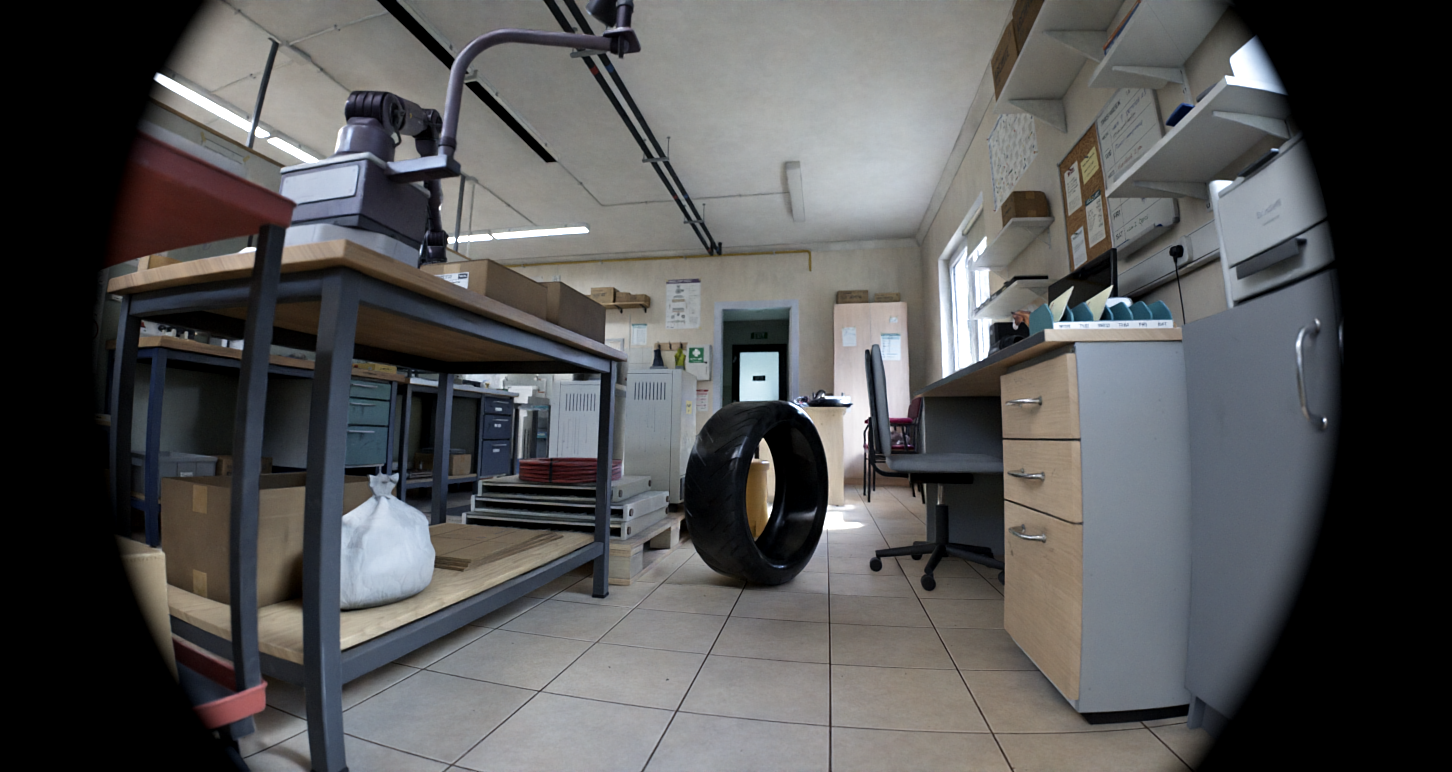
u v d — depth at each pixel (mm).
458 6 2816
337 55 3135
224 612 837
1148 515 929
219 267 814
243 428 596
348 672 769
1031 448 1181
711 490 1801
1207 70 1348
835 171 4796
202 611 818
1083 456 966
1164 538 917
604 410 1843
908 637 1431
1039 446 1134
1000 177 3406
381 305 876
